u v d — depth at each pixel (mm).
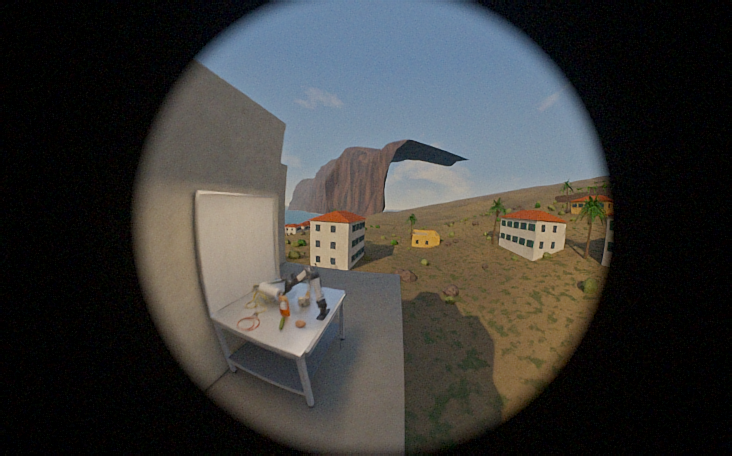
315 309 1521
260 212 1816
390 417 937
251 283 1651
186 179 903
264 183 1902
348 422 877
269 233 1991
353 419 910
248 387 998
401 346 1900
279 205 4524
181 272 866
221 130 1154
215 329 1059
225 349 1076
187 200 933
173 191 803
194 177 975
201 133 957
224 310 1180
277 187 2176
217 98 1006
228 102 1137
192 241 989
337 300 1743
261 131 1697
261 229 1844
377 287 3733
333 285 3697
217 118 1074
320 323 1312
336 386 1252
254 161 1678
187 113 779
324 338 1697
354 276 4318
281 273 4028
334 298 1780
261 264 1840
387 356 1724
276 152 2054
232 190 1415
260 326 1118
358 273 4545
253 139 1597
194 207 1004
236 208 1447
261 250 1846
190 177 937
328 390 1191
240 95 1250
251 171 1654
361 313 2677
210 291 1099
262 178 1855
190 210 967
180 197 868
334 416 921
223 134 1187
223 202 1280
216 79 921
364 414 965
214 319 1033
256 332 1036
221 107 1080
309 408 961
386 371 1488
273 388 1079
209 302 1069
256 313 1241
